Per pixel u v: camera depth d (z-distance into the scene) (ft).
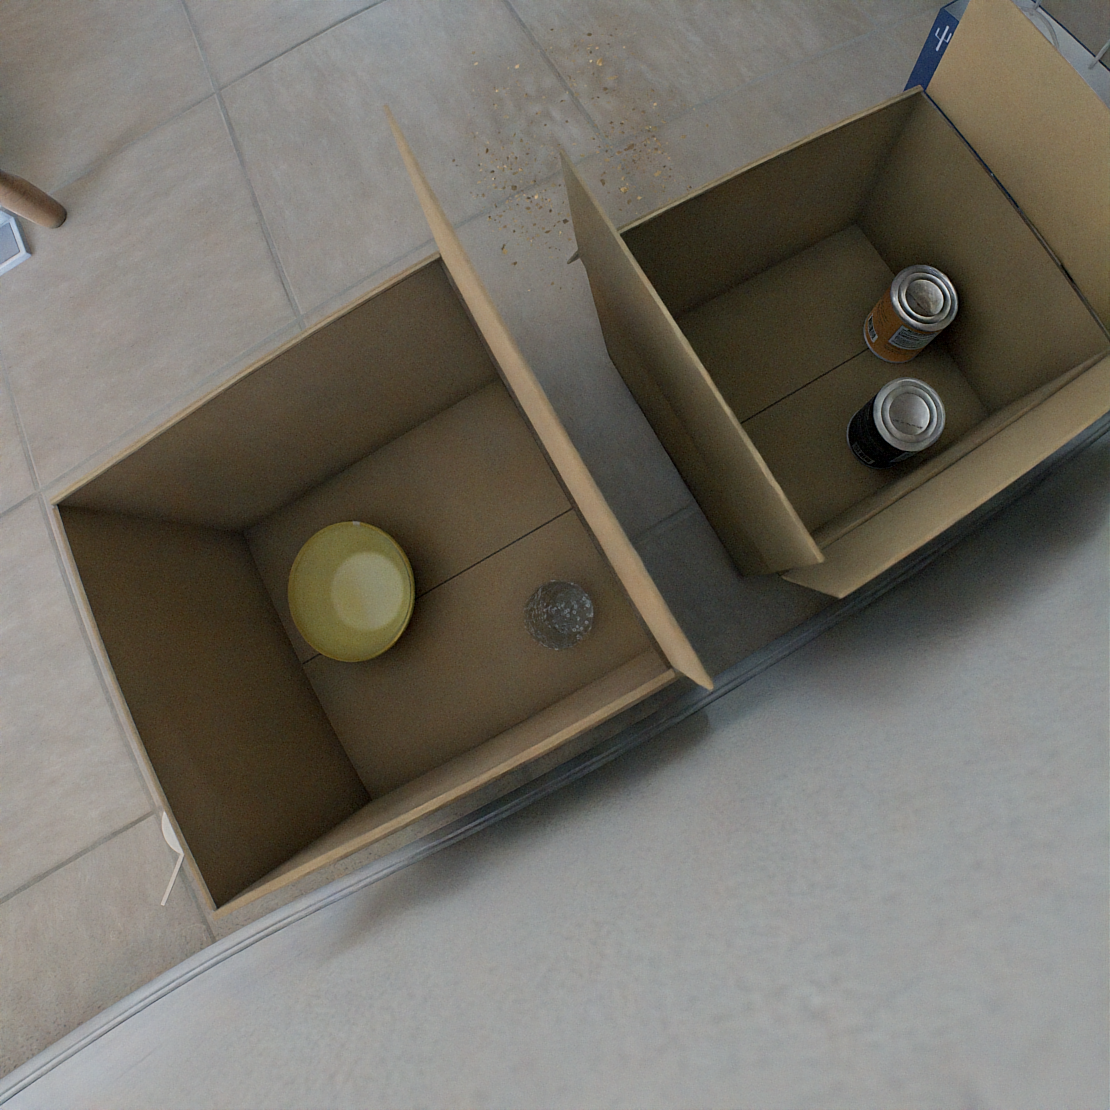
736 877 0.850
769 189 2.062
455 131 2.880
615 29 3.008
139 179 2.835
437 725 2.342
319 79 2.952
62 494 1.543
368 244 2.756
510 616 2.434
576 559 2.483
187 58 2.996
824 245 2.764
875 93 2.957
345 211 2.791
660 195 2.816
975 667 1.101
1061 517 1.675
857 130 1.992
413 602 2.234
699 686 2.386
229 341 2.658
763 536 1.513
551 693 2.378
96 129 2.902
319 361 1.788
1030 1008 0.389
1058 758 0.672
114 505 1.735
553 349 2.665
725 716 1.850
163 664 1.650
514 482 2.539
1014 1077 0.352
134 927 2.140
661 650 1.514
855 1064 0.424
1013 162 1.792
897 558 1.165
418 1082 0.689
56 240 2.763
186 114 2.916
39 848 2.192
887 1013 0.457
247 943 1.914
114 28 3.045
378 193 2.810
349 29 3.022
